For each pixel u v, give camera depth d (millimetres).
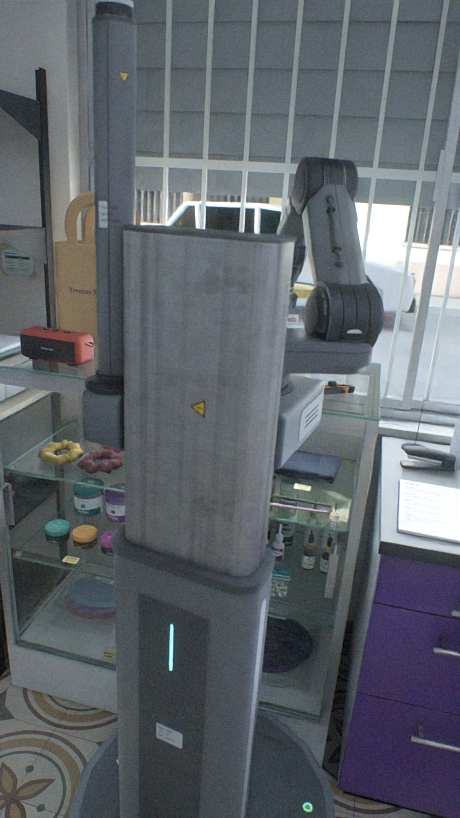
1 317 1786
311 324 834
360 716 1244
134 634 833
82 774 1158
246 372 645
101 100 673
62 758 1444
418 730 1200
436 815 1350
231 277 618
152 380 701
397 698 1203
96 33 652
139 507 773
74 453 1476
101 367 794
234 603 736
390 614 1139
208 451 698
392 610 1135
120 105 675
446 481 1319
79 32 1501
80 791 1122
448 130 1372
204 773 863
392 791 1293
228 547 730
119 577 811
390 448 1483
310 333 839
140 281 667
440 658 1144
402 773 1268
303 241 1077
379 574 1116
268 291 614
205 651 780
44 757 1443
